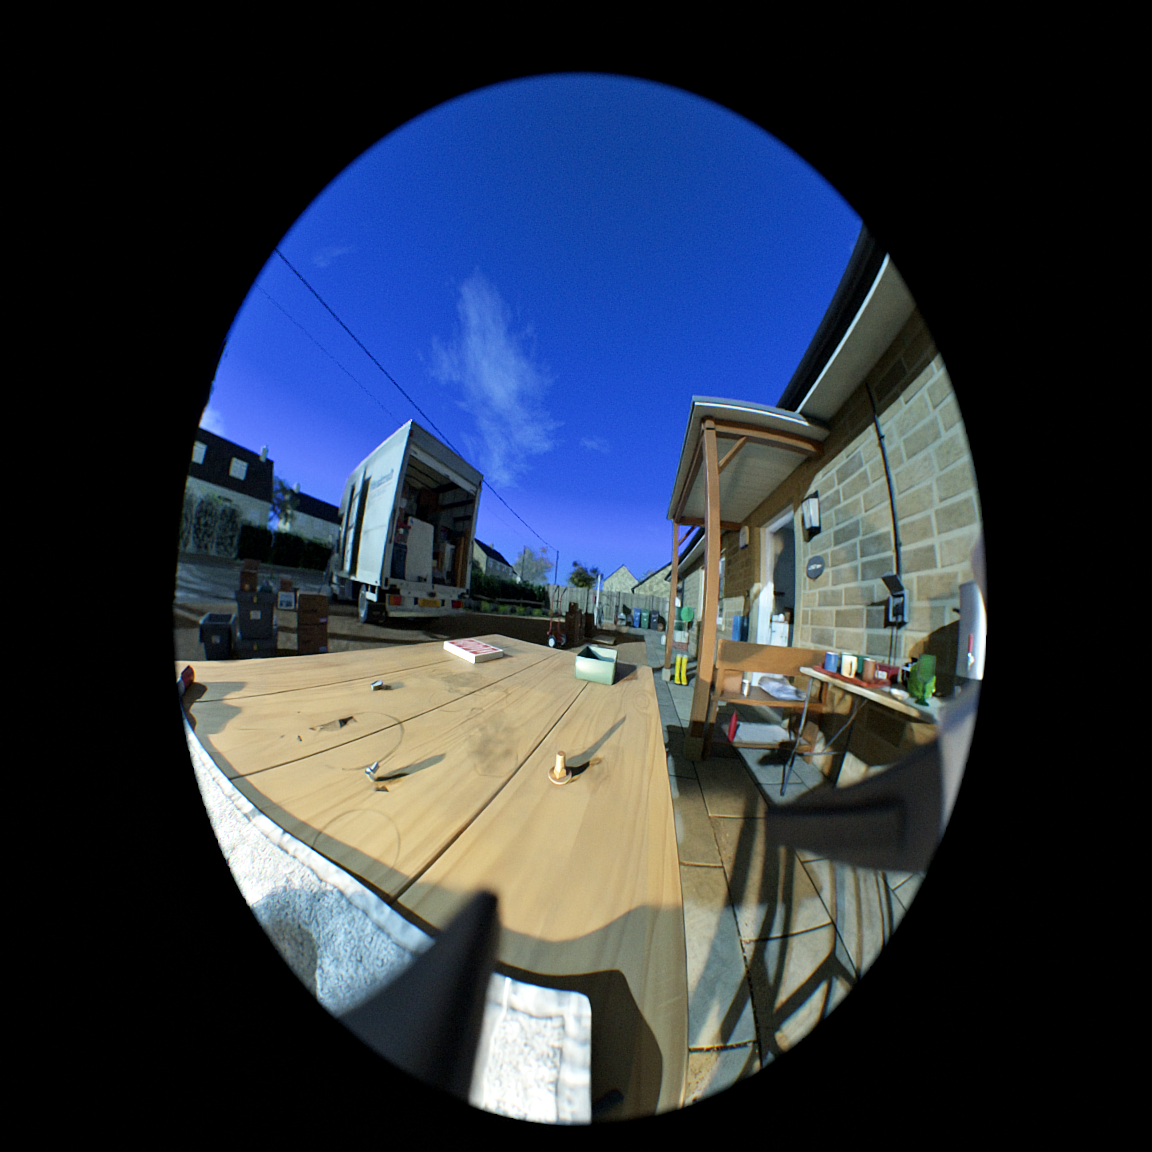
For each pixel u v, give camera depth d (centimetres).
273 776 5.4
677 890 8.9
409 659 39.3
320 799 7.4
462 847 10.3
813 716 111.3
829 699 101.4
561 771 18.6
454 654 50.3
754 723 184.7
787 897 36.2
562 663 60.3
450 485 527.8
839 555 101.8
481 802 14.4
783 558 284.2
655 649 621.5
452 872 8.5
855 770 62.1
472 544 489.5
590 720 31.4
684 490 247.2
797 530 157.3
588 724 30.2
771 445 130.7
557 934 6.8
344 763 11.4
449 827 11.3
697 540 474.4
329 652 173.6
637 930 7.0
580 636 626.3
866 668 53.6
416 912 5.6
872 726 57.3
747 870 54.4
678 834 80.5
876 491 61.1
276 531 486.0
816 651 109.1
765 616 244.9
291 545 576.1
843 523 95.8
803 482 142.5
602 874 10.4
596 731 28.5
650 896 8.8
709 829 80.1
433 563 425.5
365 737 15.4
